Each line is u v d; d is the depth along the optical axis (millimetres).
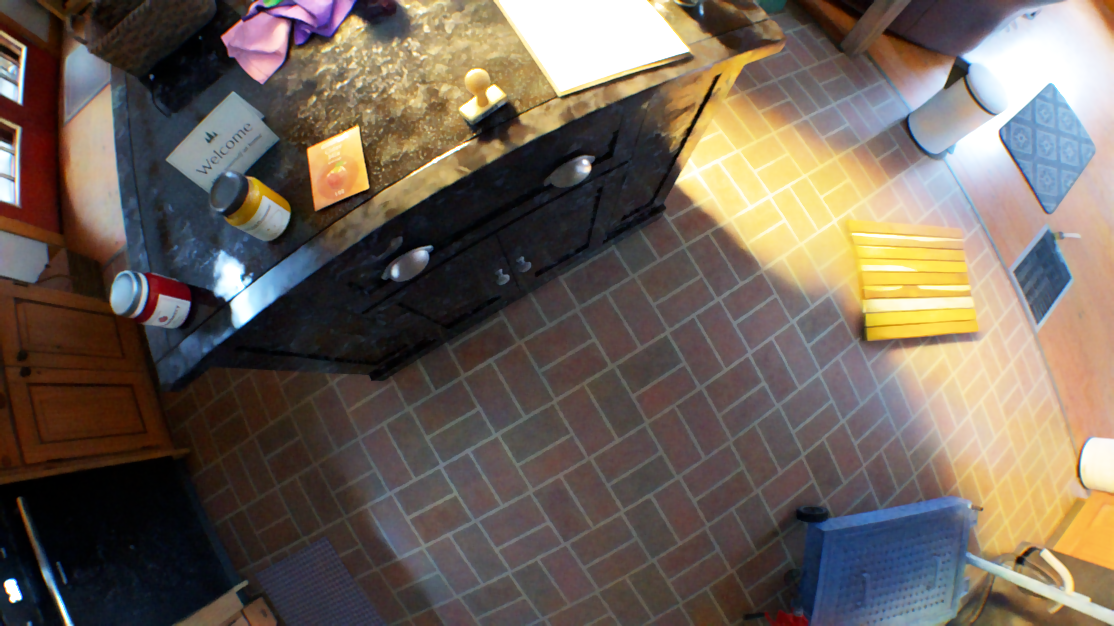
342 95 529
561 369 1405
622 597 1304
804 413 1381
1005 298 1436
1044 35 1697
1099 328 1415
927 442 1358
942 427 1364
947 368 1396
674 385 1397
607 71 525
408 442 1375
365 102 527
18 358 768
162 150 526
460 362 1409
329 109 526
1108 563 914
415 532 1335
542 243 1021
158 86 547
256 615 1200
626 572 1317
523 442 1376
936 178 1509
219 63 547
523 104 523
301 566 1304
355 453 1369
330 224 504
